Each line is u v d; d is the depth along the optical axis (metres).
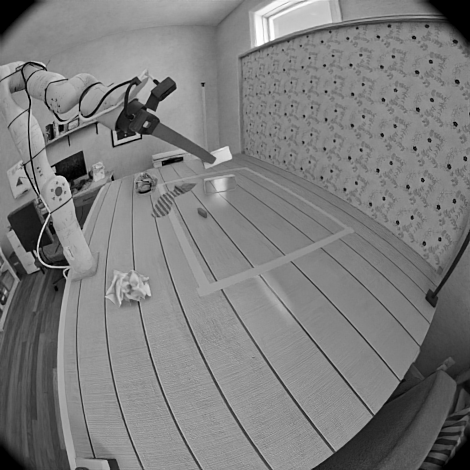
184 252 0.613
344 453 0.181
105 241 0.676
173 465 0.132
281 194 0.952
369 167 0.702
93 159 1.813
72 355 0.284
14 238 1.146
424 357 0.509
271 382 0.291
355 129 0.682
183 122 2.129
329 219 0.756
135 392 0.256
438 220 0.410
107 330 0.370
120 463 0.104
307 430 0.190
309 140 1.006
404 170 0.520
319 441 0.162
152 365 0.317
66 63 0.788
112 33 0.842
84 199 1.474
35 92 0.126
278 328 0.394
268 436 0.193
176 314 0.430
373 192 0.730
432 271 0.442
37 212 0.800
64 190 0.380
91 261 0.536
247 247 0.625
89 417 0.169
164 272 0.543
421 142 0.380
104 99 0.187
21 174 1.196
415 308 0.347
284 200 0.896
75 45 0.679
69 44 0.591
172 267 0.560
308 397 0.251
